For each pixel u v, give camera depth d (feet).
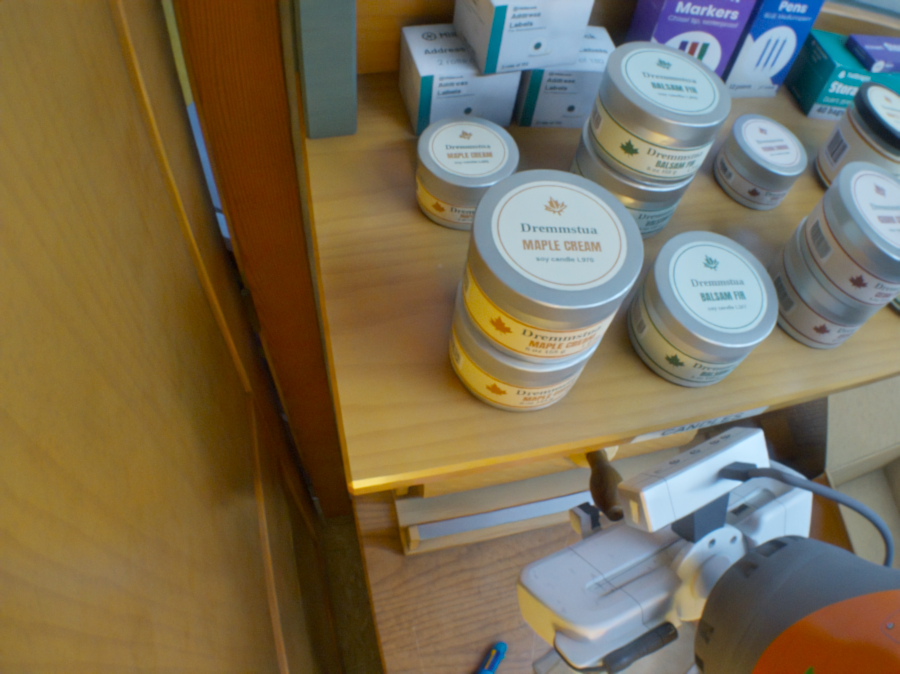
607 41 1.532
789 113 1.797
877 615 0.709
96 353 0.835
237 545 1.659
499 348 1.059
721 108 1.180
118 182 1.019
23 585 0.498
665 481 1.053
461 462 1.165
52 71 0.708
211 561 1.321
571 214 0.992
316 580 4.099
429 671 2.488
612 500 1.393
